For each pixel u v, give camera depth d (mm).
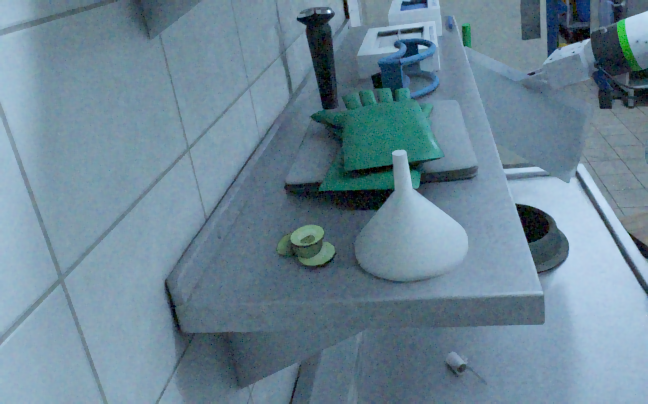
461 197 565
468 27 1513
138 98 447
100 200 385
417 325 436
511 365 1009
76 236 357
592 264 1244
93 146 383
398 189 470
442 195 574
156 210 458
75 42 374
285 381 744
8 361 294
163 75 491
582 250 1298
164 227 468
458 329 1114
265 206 609
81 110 374
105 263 384
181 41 533
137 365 410
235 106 658
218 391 540
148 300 433
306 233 518
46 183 335
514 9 2742
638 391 919
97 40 399
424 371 1025
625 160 3538
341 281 461
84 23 386
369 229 484
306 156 690
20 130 318
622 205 3053
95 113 389
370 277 461
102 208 386
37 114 333
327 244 507
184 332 472
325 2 1295
